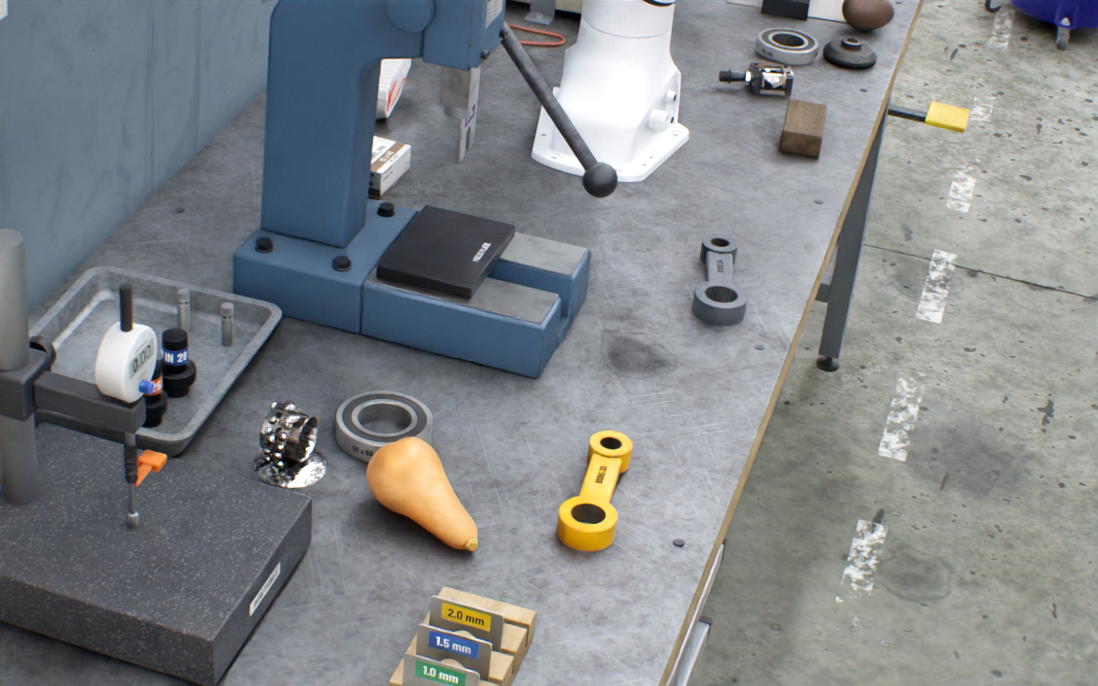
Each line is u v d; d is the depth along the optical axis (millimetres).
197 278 2013
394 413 1824
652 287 2088
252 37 2332
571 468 1794
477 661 1485
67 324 1898
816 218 2260
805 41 2661
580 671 1557
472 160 2299
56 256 1958
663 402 1901
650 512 1748
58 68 1865
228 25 2252
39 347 1550
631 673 1561
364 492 1731
